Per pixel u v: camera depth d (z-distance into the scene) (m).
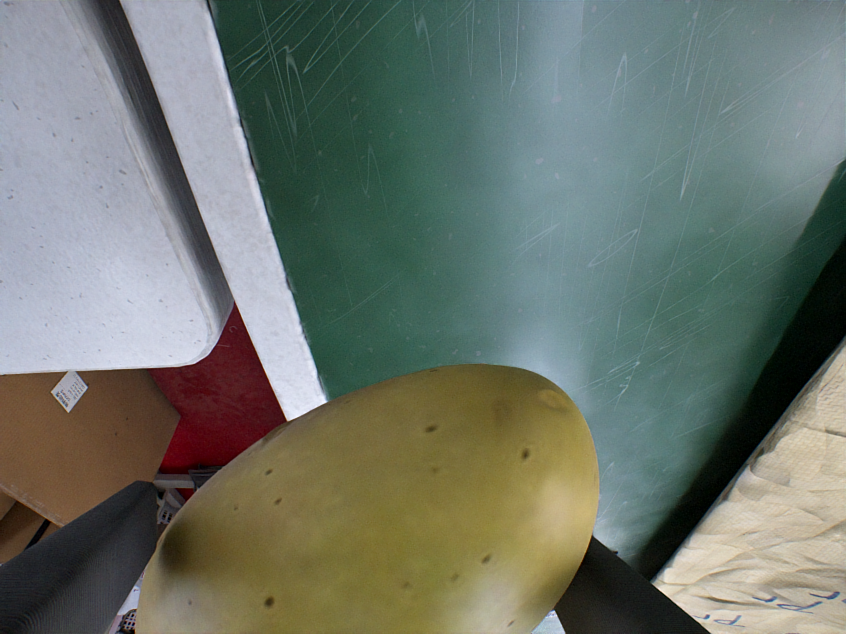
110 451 1.157
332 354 0.232
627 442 0.288
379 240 0.189
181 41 0.137
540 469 0.056
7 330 0.233
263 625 0.060
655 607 0.062
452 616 0.055
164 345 0.241
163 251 0.201
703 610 0.424
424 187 0.174
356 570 0.055
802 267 0.197
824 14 0.133
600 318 0.217
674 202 0.177
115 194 0.182
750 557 0.339
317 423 0.071
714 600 0.402
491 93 0.151
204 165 0.165
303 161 0.166
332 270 0.198
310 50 0.141
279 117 0.155
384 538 0.055
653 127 0.157
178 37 0.136
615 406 0.262
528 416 0.059
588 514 0.061
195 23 0.133
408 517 0.055
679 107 0.152
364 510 0.057
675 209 0.179
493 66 0.145
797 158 0.163
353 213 0.181
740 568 0.356
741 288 0.205
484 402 0.061
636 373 0.244
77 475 1.035
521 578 0.056
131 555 0.069
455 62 0.144
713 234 0.186
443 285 0.204
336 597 0.056
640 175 0.169
